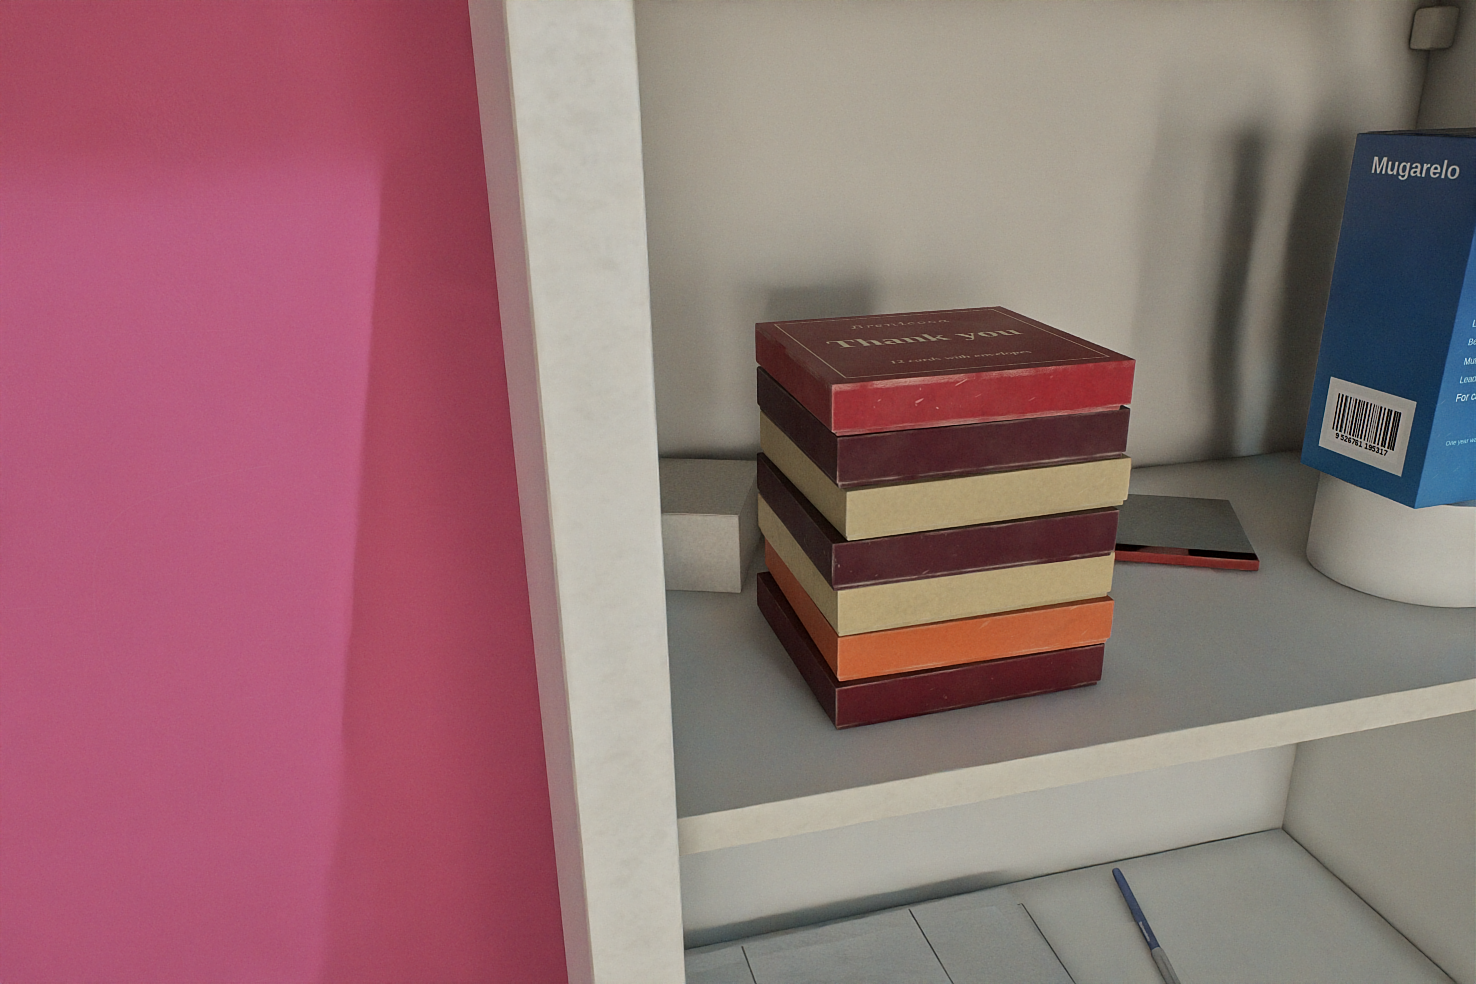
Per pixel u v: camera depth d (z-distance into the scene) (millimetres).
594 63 245
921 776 462
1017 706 512
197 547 686
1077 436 478
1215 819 984
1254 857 969
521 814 814
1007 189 725
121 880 752
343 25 607
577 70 244
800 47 661
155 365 644
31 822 721
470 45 627
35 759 707
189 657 709
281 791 759
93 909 754
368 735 760
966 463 468
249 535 692
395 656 745
